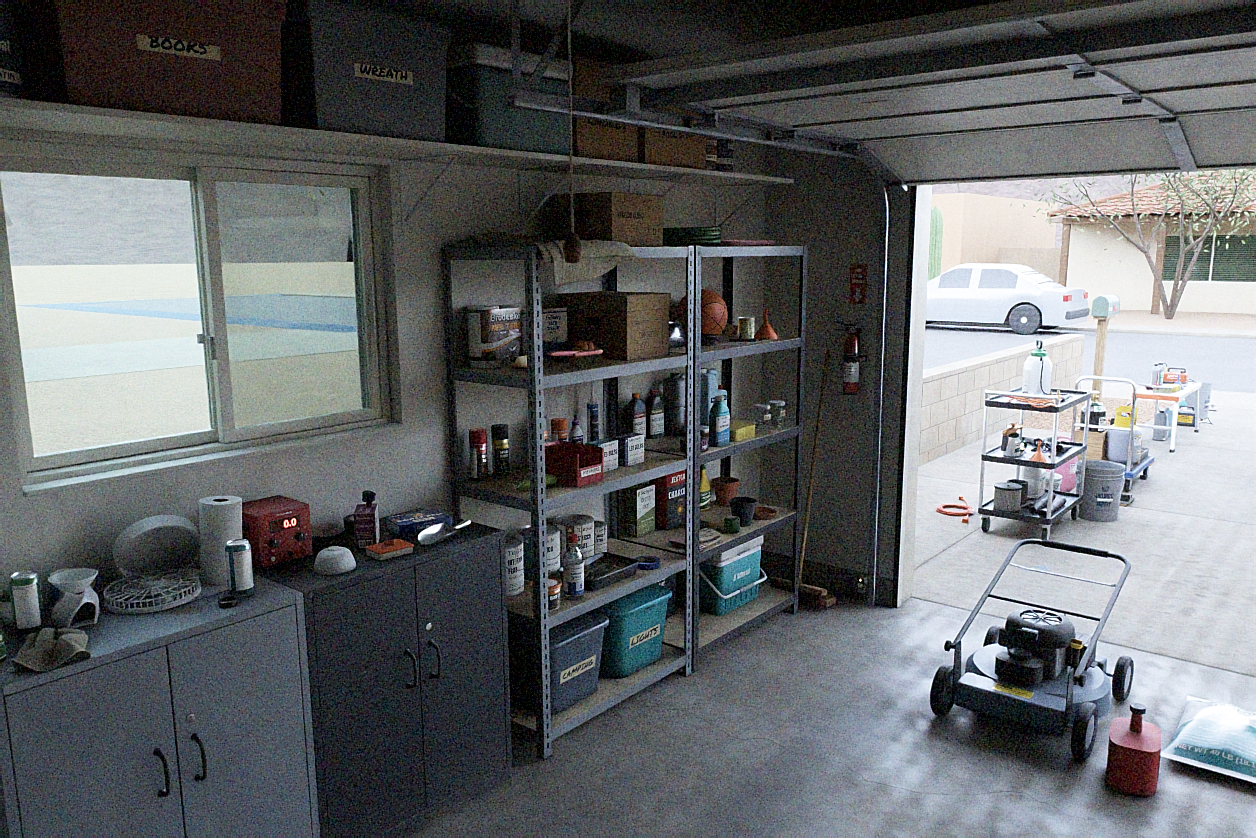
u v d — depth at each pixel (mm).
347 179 3163
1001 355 9551
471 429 3547
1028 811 3114
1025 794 3211
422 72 2865
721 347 4145
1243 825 3031
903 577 4925
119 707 2250
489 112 3092
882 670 4162
